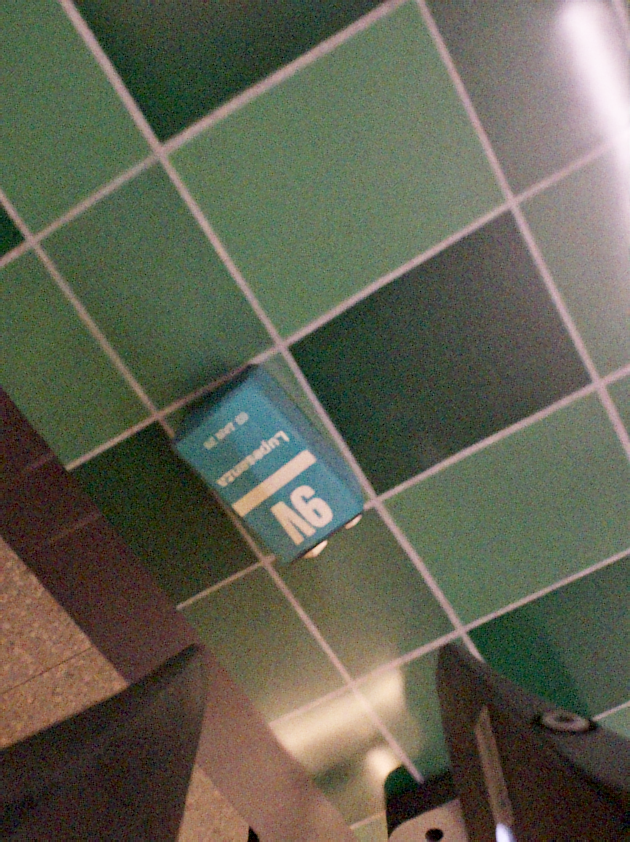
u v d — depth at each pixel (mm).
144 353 165
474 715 107
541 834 79
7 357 165
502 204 155
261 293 161
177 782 114
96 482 177
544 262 159
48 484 180
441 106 148
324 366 167
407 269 159
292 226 156
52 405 169
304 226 156
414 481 178
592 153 151
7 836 58
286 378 168
